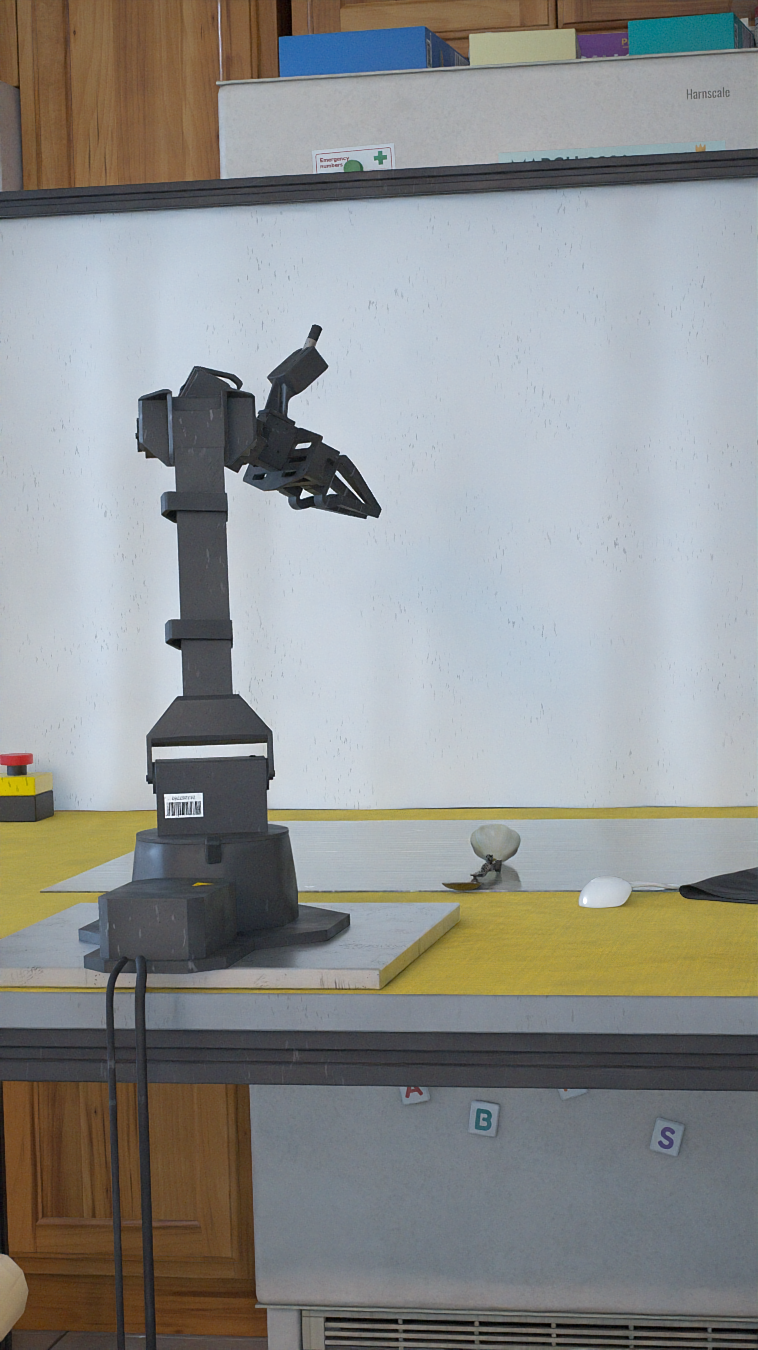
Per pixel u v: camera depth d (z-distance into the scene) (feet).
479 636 10.551
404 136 10.940
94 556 10.844
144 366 10.763
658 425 10.370
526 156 10.848
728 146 10.695
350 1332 11.454
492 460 10.497
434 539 10.550
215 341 10.676
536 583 10.481
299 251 10.608
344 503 8.525
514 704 10.532
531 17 12.268
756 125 10.669
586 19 12.221
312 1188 11.255
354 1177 11.218
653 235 10.334
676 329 10.329
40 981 6.608
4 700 10.947
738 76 10.672
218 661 7.097
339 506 8.575
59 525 10.888
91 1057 6.618
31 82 12.803
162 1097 11.863
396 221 10.509
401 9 12.379
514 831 8.730
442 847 9.239
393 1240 11.201
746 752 10.349
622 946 7.005
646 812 10.224
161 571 10.813
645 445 10.381
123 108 12.680
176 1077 6.544
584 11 12.220
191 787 7.017
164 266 10.725
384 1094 11.174
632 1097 10.976
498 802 10.578
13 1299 2.076
